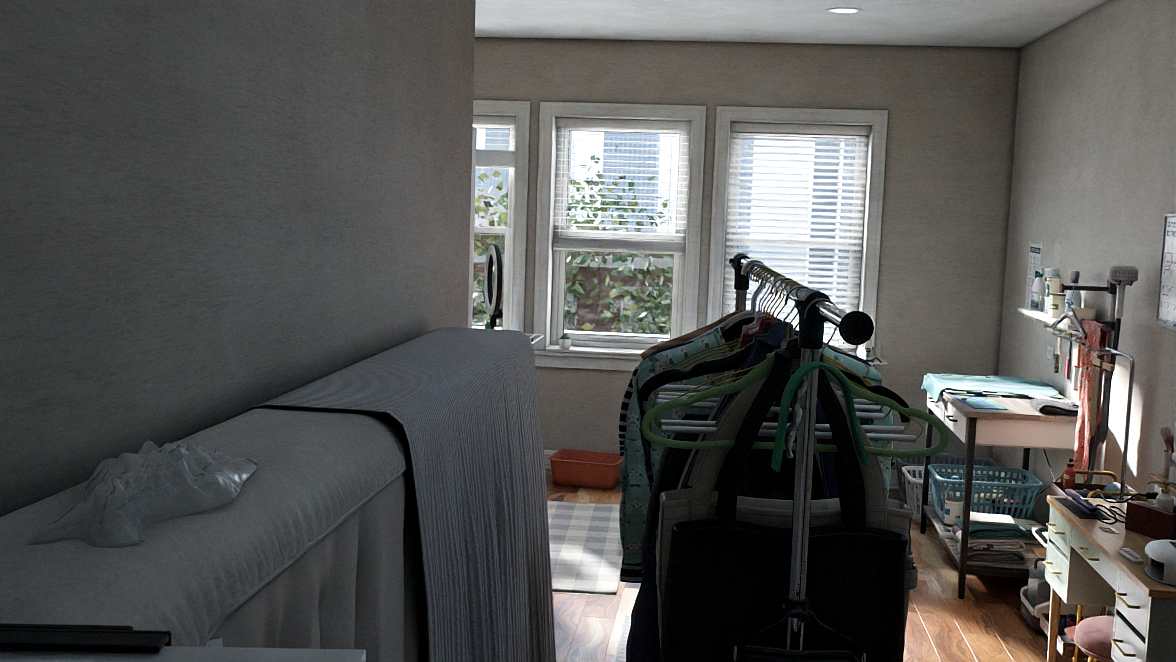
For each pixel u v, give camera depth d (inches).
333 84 81.77
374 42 90.55
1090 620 163.99
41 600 35.61
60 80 48.70
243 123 67.06
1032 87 288.22
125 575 38.98
